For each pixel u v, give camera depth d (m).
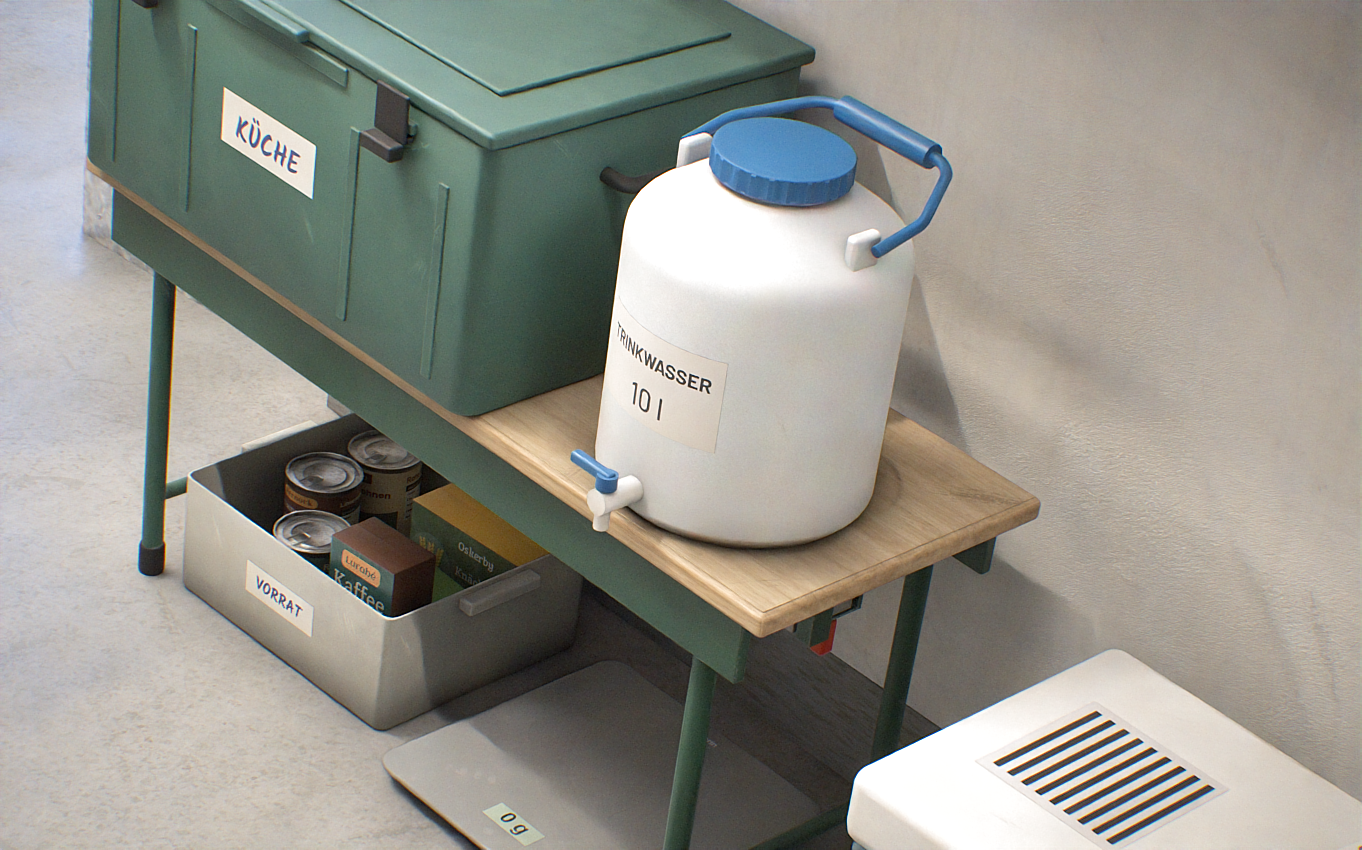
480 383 2.608
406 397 2.711
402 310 2.632
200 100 2.766
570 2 2.711
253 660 3.048
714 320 2.394
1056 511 2.701
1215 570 2.587
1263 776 2.398
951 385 2.752
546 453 2.592
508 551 3.060
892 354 2.477
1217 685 2.620
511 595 2.988
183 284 2.922
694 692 2.556
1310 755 2.567
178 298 3.639
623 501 2.485
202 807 2.844
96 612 3.084
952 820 2.301
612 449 2.518
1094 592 2.694
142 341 3.545
